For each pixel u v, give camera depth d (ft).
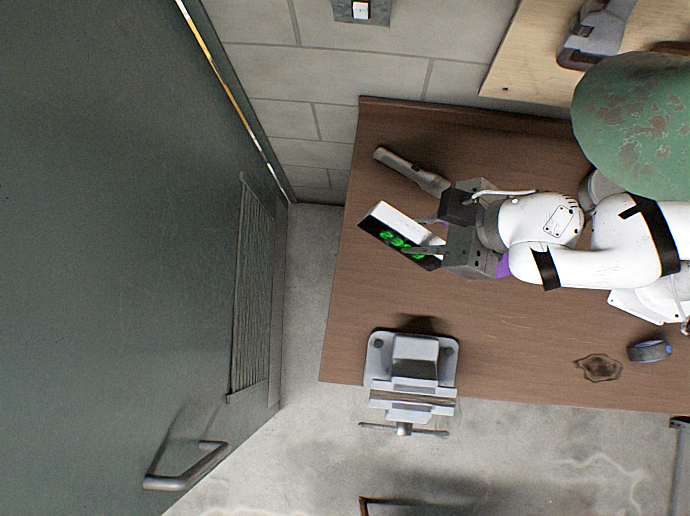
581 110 1.143
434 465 5.922
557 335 3.215
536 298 3.254
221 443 2.981
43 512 1.426
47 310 1.485
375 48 2.694
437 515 5.830
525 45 2.375
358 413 6.037
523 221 1.914
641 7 1.957
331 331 3.255
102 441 1.815
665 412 3.120
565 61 2.212
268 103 3.571
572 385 3.165
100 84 1.729
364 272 3.306
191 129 2.741
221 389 3.494
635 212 1.729
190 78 2.662
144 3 2.015
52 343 1.511
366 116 3.465
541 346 3.207
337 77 3.082
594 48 2.051
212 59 2.959
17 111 1.294
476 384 3.183
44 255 1.464
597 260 1.739
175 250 2.591
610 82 1.097
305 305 6.243
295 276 6.298
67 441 1.578
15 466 1.309
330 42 2.680
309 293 6.263
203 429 3.073
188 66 2.616
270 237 5.129
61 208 1.545
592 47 2.046
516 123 3.288
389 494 5.883
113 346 1.925
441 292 3.275
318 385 6.098
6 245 1.286
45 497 1.440
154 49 2.164
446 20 2.354
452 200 1.962
